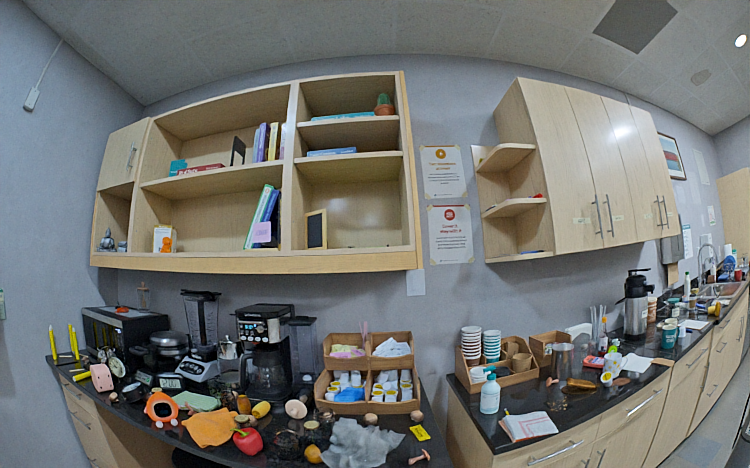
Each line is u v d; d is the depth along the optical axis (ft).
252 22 3.419
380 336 3.551
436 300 3.842
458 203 4.077
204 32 3.313
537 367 2.864
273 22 3.528
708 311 1.856
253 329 2.807
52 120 2.020
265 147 3.440
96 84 2.968
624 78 3.985
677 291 3.465
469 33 3.942
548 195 2.958
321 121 3.295
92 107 3.029
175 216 4.163
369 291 3.896
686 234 3.736
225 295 3.934
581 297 3.727
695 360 1.443
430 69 4.532
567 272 3.818
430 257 3.949
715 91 2.251
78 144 2.837
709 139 4.261
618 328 3.531
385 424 2.349
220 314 3.881
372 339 3.550
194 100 4.642
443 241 3.983
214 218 4.126
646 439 1.425
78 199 2.983
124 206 3.995
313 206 4.102
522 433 1.683
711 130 3.998
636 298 2.826
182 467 1.813
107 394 1.728
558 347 2.854
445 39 4.168
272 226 3.377
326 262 2.941
